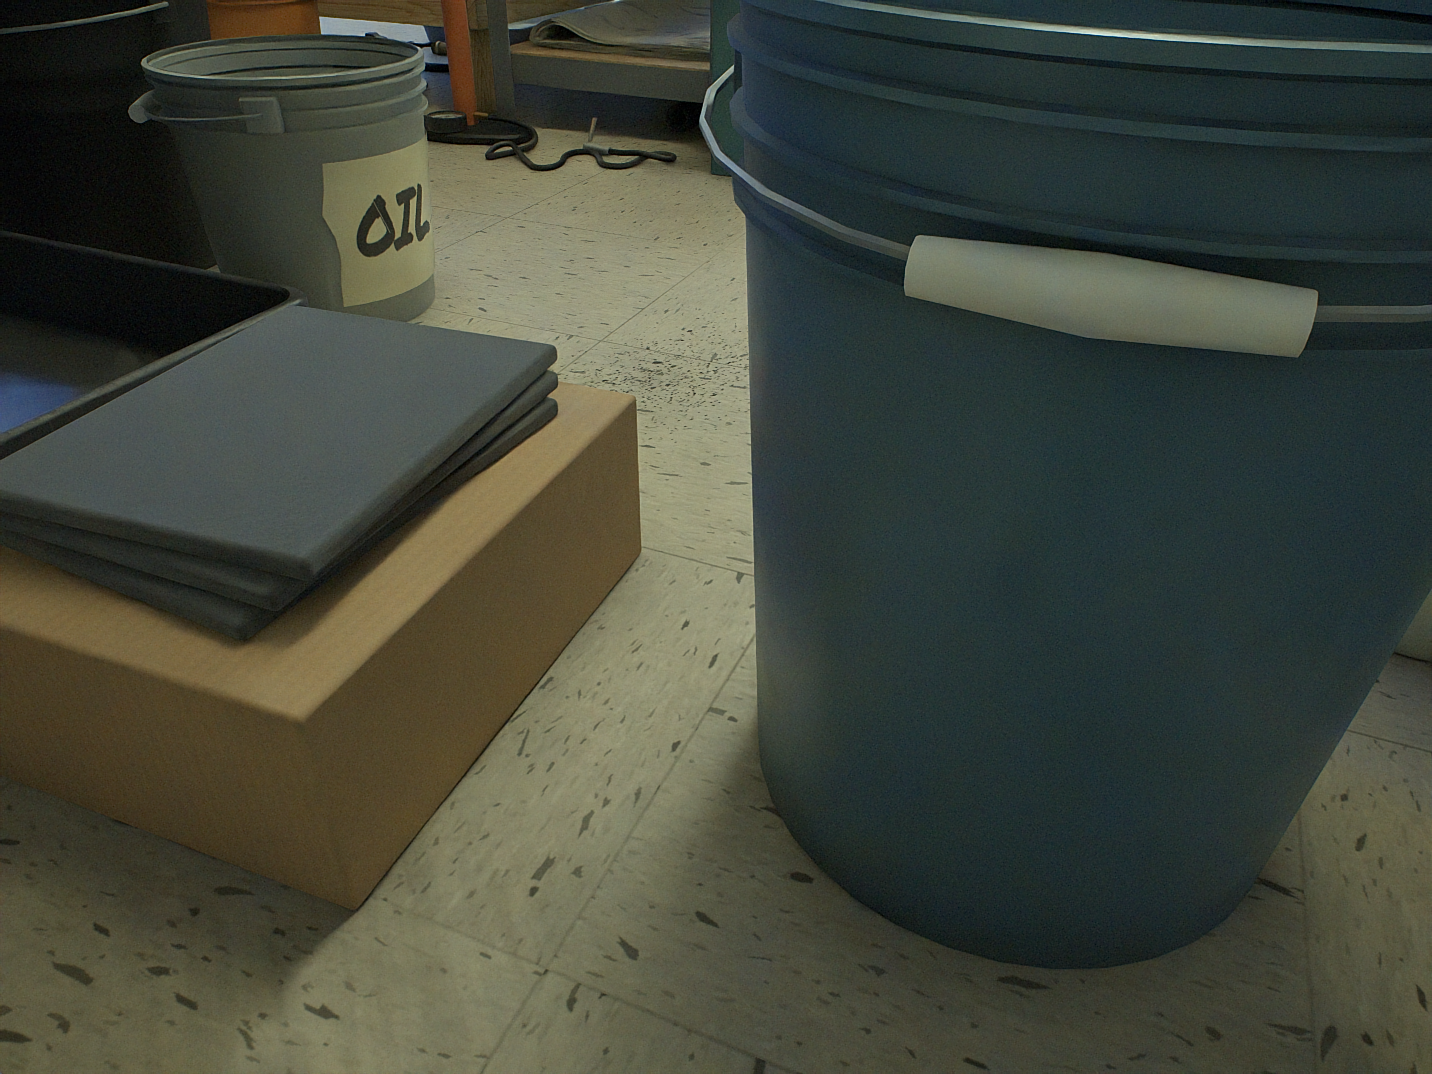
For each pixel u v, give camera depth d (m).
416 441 0.503
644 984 0.433
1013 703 0.354
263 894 0.467
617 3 1.873
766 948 0.448
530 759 0.539
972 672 0.354
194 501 0.454
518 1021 0.418
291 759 0.409
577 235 1.274
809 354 0.342
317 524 0.440
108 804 0.492
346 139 0.895
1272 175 0.237
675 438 0.836
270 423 0.516
